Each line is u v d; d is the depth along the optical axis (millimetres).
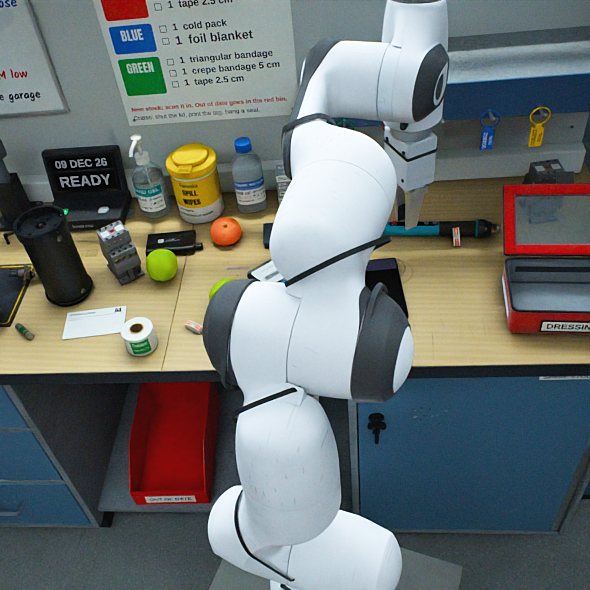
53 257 1360
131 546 1993
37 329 1425
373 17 1375
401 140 1005
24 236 1318
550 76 1227
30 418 1540
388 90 843
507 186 1332
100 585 1923
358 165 682
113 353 1352
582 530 1865
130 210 1669
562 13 1342
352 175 671
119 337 1380
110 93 1543
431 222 1460
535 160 1544
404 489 1650
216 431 2032
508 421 1414
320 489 700
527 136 1545
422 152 1014
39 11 1416
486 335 1269
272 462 659
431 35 856
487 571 1820
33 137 1645
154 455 2004
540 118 1511
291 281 664
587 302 1288
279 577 853
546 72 1252
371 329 639
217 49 1444
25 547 2032
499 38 1362
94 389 1918
